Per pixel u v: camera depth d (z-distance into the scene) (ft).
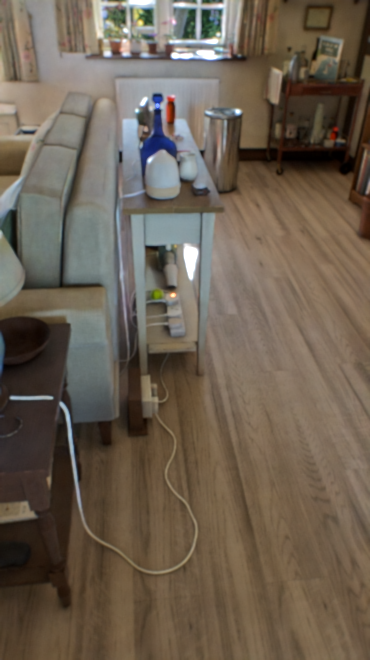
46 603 4.373
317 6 13.261
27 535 4.336
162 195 5.421
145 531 4.971
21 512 4.463
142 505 5.218
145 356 6.650
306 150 14.127
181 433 6.070
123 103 13.988
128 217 11.652
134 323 8.015
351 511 5.216
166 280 7.837
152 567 4.665
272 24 13.170
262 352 7.456
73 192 5.122
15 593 4.438
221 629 4.229
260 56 13.925
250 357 7.348
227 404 6.510
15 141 9.450
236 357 7.341
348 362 7.304
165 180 5.328
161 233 5.625
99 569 4.637
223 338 7.730
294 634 4.210
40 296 4.751
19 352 4.014
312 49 13.967
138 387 5.912
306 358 7.360
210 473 5.581
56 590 4.468
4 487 3.299
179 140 7.618
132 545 4.843
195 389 6.738
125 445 5.891
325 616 4.336
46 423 3.386
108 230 4.812
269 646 4.128
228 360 7.277
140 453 5.796
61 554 4.199
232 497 5.325
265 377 6.979
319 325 8.090
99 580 4.552
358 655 4.088
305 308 8.511
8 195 5.453
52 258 4.938
